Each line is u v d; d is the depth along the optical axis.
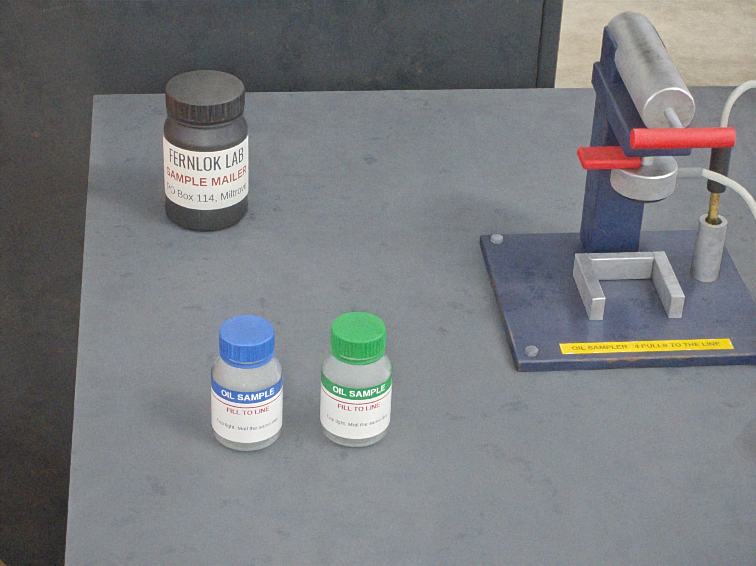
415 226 1.470
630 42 1.299
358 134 1.601
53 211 1.768
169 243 1.432
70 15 1.656
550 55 1.733
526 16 1.707
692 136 1.202
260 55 1.700
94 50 1.678
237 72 1.707
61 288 1.819
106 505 1.157
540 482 1.195
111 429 1.225
